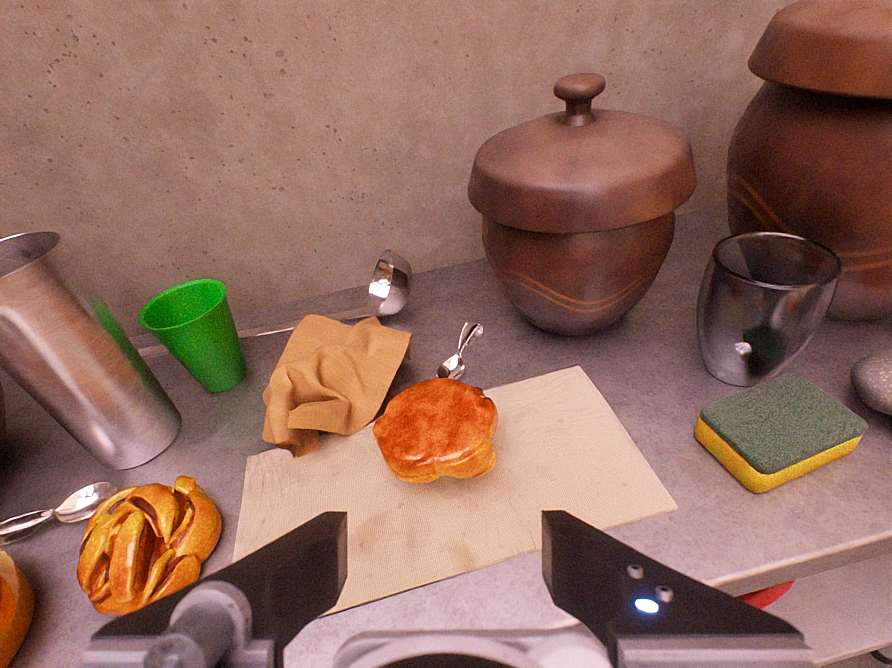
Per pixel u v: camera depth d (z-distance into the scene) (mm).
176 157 557
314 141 576
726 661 100
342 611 322
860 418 345
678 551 322
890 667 705
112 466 442
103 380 394
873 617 623
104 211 578
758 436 345
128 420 421
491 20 535
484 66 562
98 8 465
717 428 357
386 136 588
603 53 579
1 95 491
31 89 493
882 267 388
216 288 495
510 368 482
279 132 562
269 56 516
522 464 388
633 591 123
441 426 365
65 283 357
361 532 361
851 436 337
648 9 559
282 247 649
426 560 337
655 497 350
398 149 600
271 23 499
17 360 354
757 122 424
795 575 321
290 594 143
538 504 358
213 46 501
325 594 158
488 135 611
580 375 457
